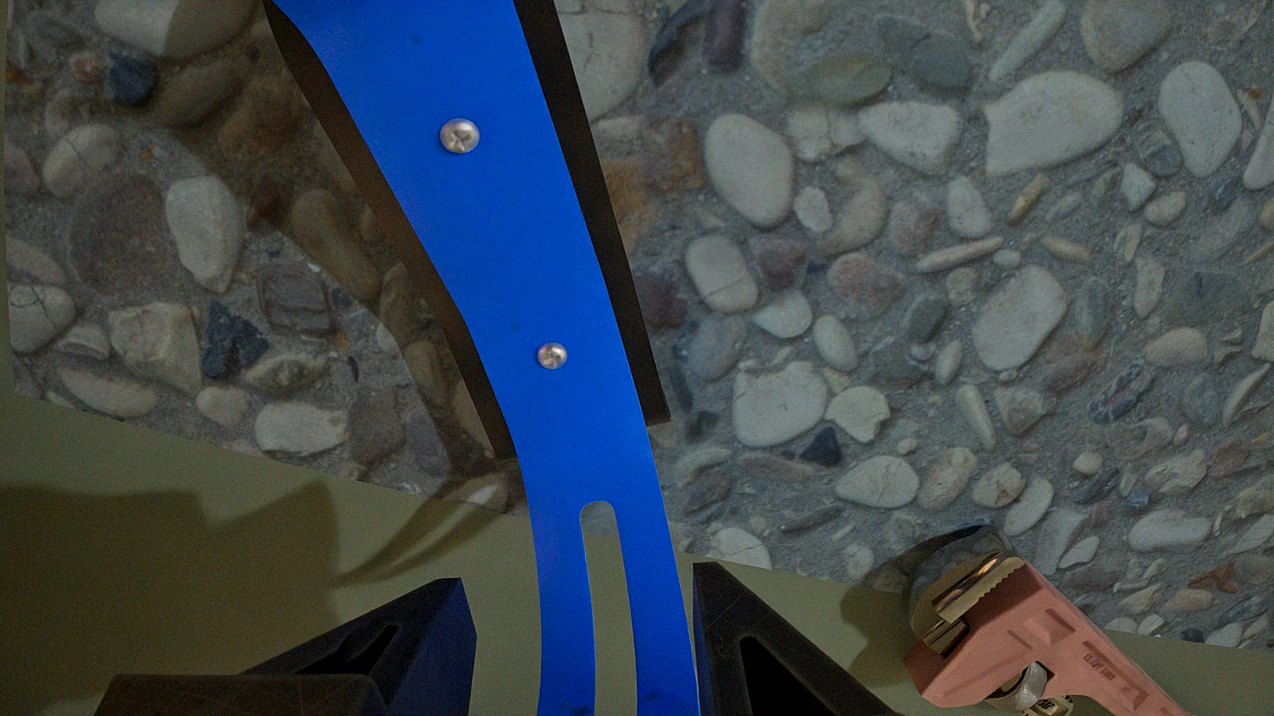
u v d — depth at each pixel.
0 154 0.168
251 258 0.187
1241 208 0.205
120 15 0.154
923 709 0.322
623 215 0.191
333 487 0.230
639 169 0.185
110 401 0.205
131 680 0.076
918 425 0.235
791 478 0.241
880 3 0.169
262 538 0.238
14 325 0.189
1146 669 0.330
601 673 0.287
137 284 0.188
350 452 0.221
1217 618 0.313
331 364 0.205
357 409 0.214
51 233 0.178
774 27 0.170
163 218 0.179
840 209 0.195
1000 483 0.252
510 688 0.287
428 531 0.242
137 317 0.192
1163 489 0.263
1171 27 0.175
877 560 0.265
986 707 0.328
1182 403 0.242
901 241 0.202
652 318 0.207
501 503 0.236
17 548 0.232
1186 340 0.228
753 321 0.210
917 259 0.205
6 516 0.225
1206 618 0.311
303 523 0.236
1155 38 0.177
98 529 0.231
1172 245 0.209
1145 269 0.213
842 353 0.218
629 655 0.282
